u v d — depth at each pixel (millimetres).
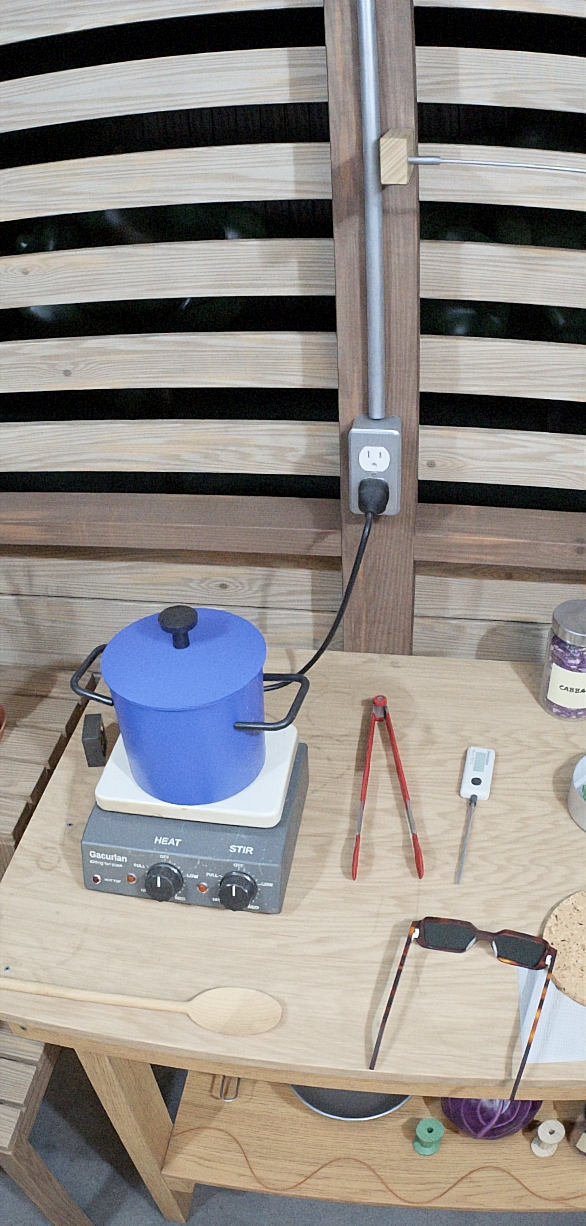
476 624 1259
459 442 1110
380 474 1003
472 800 960
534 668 1159
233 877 831
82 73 905
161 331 2858
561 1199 1060
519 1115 1104
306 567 1253
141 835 865
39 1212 1312
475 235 2908
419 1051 725
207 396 4398
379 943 827
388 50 774
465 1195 1090
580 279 962
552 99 844
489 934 790
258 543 1142
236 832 861
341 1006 770
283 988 790
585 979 758
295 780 917
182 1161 1163
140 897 885
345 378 997
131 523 1157
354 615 1177
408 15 748
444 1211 1302
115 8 851
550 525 1104
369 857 918
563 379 1037
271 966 811
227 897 823
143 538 1166
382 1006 767
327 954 820
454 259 978
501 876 884
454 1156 1147
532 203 921
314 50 858
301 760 942
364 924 847
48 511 1198
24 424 1203
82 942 838
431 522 1120
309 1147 1178
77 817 980
